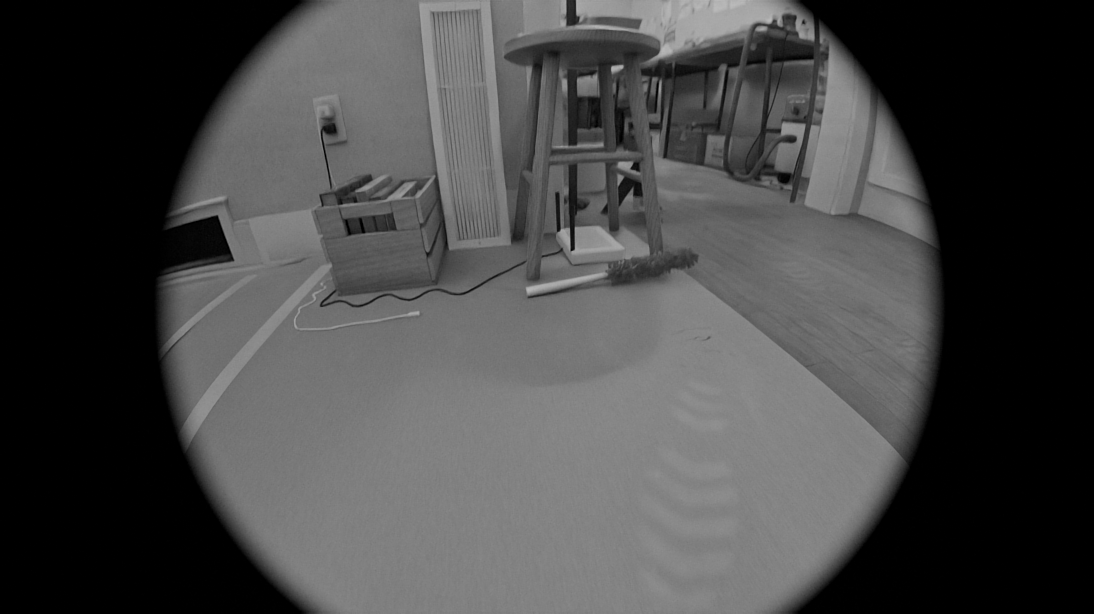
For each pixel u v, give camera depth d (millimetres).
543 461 351
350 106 804
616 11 4031
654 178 710
